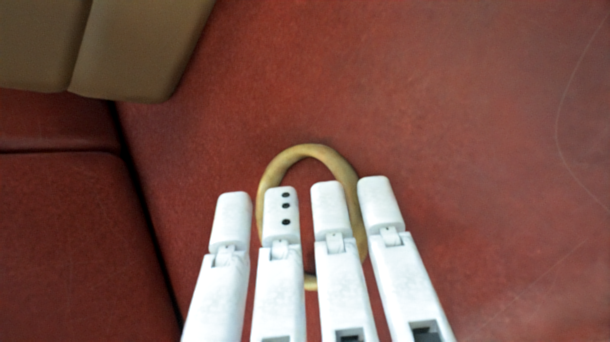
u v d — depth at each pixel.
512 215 0.145
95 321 0.271
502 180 0.148
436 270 0.166
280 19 0.233
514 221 0.145
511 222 0.146
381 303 0.185
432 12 0.167
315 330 0.215
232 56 0.267
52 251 0.284
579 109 0.131
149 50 0.269
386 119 0.183
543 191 0.138
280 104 0.234
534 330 0.145
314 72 0.214
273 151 0.239
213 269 0.131
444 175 0.163
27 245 0.279
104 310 0.277
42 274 0.272
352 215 0.180
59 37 0.234
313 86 0.215
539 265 0.139
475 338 0.159
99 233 0.308
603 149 0.127
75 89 0.269
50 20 0.225
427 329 0.111
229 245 0.144
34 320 0.254
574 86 0.132
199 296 0.121
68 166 0.330
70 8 0.225
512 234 0.145
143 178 0.367
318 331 0.214
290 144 0.228
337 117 0.203
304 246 0.221
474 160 0.155
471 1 0.155
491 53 0.150
